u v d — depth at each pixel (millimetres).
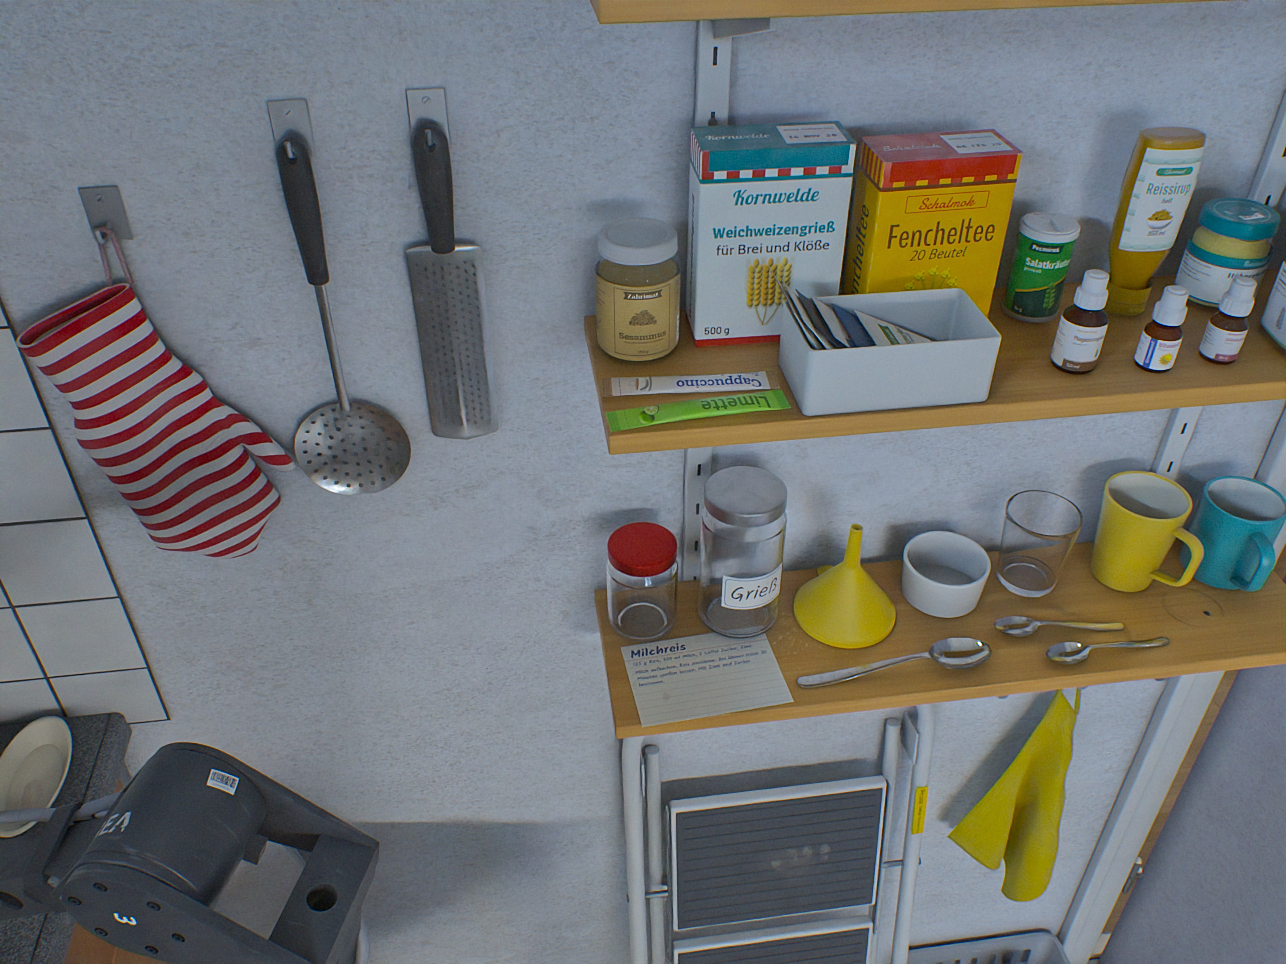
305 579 1110
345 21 798
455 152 868
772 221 852
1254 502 1161
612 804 1410
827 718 1366
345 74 820
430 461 1044
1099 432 1143
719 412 822
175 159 840
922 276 894
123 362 889
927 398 833
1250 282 853
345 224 891
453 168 875
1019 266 929
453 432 1013
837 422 830
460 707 1258
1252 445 1186
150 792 552
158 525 980
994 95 903
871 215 865
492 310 957
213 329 930
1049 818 1437
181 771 562
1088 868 1667
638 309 854
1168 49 900
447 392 985
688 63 851
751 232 855
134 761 1235
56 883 578
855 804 1373
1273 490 1138
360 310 939
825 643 1093
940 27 862
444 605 1159
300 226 860
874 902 1461
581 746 1331
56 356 861
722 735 1357
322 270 889
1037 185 959
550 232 920
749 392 857
